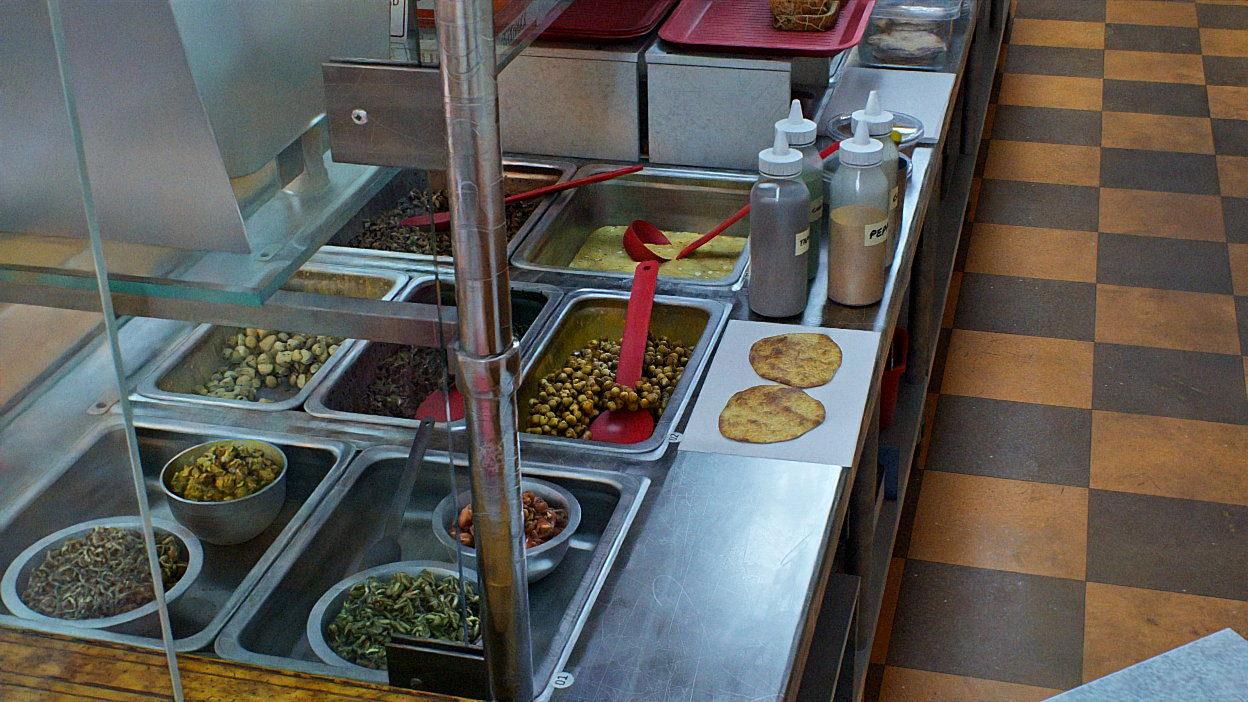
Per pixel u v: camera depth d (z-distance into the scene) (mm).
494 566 1063
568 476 1496
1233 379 3496
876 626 2522
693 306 1798
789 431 1550
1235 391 3451
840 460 1511
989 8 5265
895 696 2617
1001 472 3193
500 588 1070
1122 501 3094
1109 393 3455
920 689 2631
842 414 1584
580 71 2140
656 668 1253
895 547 2979
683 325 1808
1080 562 2925
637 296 1806
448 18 902
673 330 1813
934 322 3337
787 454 1522
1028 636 2744
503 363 995
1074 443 3282
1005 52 5481
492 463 1028
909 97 2353
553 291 1831
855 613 2228
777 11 2158
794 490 1468
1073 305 3821
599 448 1535
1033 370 3550
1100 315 3773
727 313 1781
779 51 2074
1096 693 1318
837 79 2459
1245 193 4381
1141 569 2903
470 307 980
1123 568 2907
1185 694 1314
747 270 1876
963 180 3999
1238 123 4849
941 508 3087
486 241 961
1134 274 3960
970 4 2720
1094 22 5757
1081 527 3022
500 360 993
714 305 1791
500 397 1009
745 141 2126
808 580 1349
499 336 991
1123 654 2696
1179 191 4402
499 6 1608
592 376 1691
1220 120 4874
